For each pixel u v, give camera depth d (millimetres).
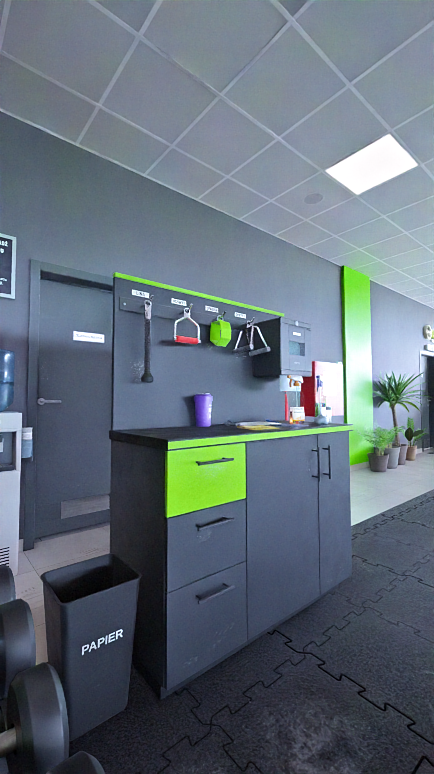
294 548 1611
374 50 2040
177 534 1208
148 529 1278
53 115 2498
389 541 2584
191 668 1223
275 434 1523
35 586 1968
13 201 2483
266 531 1496
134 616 1196
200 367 1876
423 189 3385
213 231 3684
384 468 5057
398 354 6502
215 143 2774
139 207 3130
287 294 4446
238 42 1992
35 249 2563
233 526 1376
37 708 538
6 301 2430
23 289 2501
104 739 1077
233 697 1229
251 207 3693
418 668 1359
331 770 985
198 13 1843
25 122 2554
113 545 1508
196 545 1258
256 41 1987
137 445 1364
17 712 545
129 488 1406
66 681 1059
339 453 1887
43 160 2623
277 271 4336
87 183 2833
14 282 2456
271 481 1529
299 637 1539
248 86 2271
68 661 1057
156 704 1201
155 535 1238
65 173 2724
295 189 3380
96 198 2877
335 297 5175
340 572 1848
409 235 4321
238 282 3892
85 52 2047
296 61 2105
